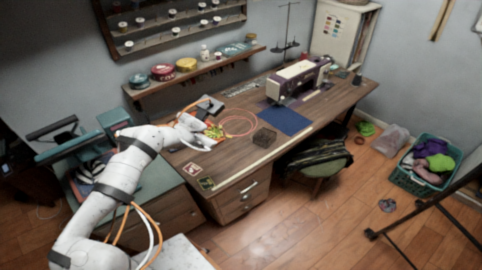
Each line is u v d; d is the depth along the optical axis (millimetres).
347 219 1536
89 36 900
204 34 1284
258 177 1249
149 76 1194
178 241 893
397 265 1205
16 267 1039
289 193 1737
